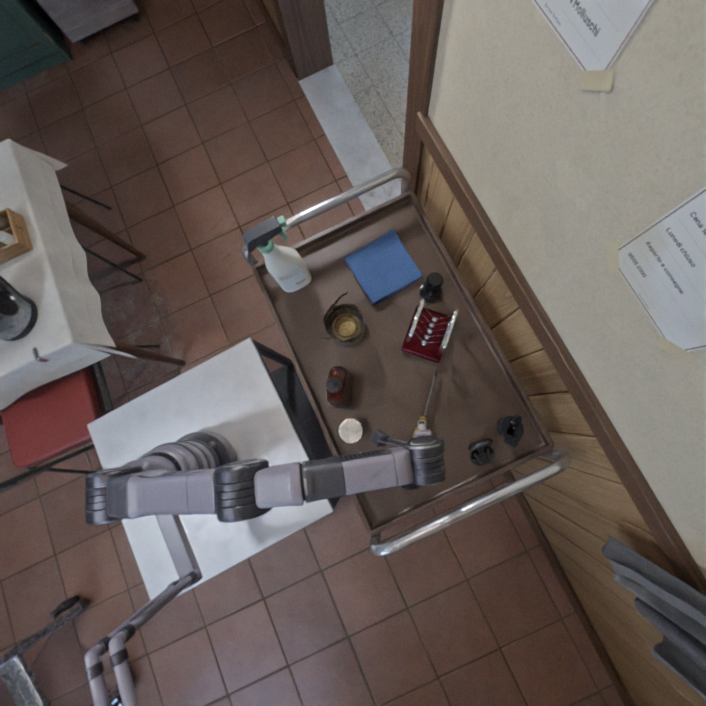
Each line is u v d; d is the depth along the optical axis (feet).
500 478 5.314
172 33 7.163
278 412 3.397
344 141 6.449
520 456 2.776
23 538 5.708
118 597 5.446
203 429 3.425
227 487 1.606
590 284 1.807
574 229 1.740
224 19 7.124
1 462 5.946
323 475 1.615
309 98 6.655
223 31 7.075
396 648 5.047
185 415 3.461
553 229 1.884
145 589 5.436
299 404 4.999
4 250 3.584
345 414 2.945
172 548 2.647
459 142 2.376
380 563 5.249
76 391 4.446
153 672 5.239
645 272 1.465
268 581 5.321
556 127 1.565
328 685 5.035
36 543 5.679
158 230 6.445
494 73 1.776
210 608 5.319
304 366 3.038
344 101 6.588
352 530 5.354
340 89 6.637
